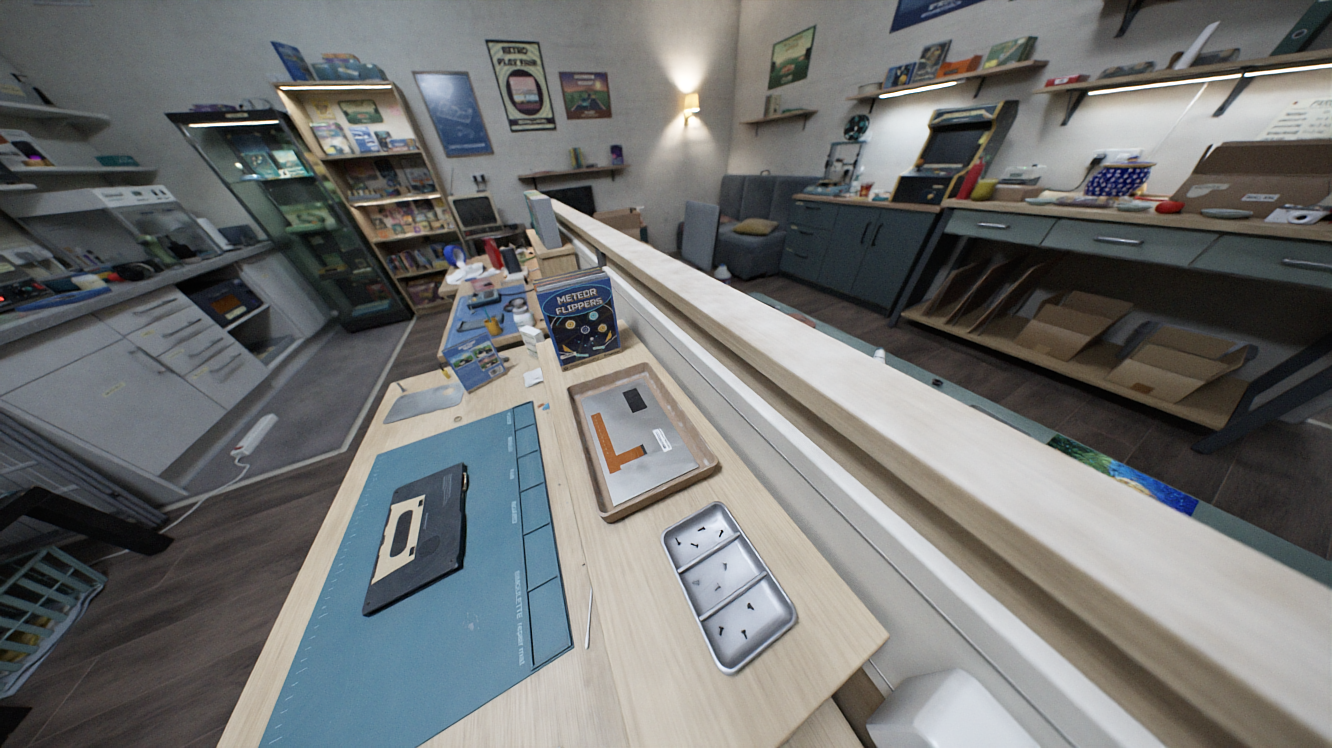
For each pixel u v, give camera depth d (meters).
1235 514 0.955
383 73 2.081
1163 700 0.094
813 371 0.186
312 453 1.482
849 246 2.224
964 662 0.142
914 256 1.870
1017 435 0.136
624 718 0.153
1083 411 1.345
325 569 0.379
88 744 0.720
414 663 0.298
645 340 0.467
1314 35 0.944
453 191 2.707
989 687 0.134
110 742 0.722
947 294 1.848
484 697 0.275
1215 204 1.009
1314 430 1.176
